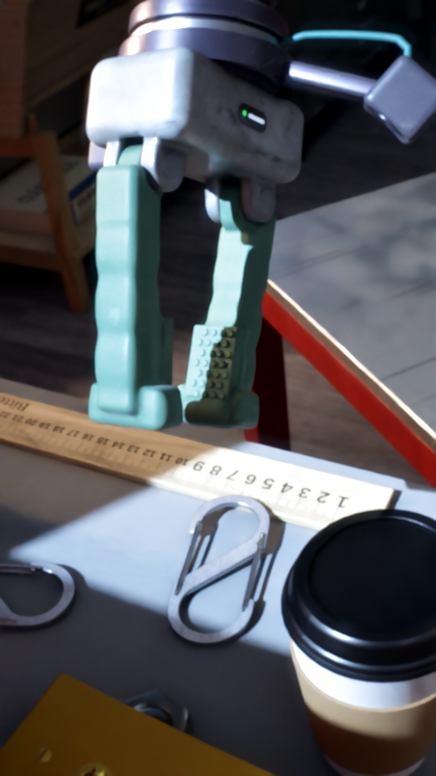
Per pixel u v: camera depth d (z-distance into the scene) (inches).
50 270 91.53
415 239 34.27
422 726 11.91
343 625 10.91
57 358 79.14
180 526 18.34
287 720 14.54
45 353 79.95
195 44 12.77
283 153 14.39
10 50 69.21
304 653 11.23
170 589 17.07
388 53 134.65
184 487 18.94
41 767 13.33
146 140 12.70
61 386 75.87
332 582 11.55
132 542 18.13
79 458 20.00
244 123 13.41
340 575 11.62
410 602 11.10
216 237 93.10
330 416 69.23
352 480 18.56
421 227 34.96
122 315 12.69
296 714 14.61
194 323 81.10
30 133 74.78
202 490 18.81
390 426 28.12
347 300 31.43
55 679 15.65
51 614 16.60
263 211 14.90
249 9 13.03
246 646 15.84
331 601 11.32
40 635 16.47
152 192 12.76
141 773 13.08
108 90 12.96
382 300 31.21
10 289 89.47
